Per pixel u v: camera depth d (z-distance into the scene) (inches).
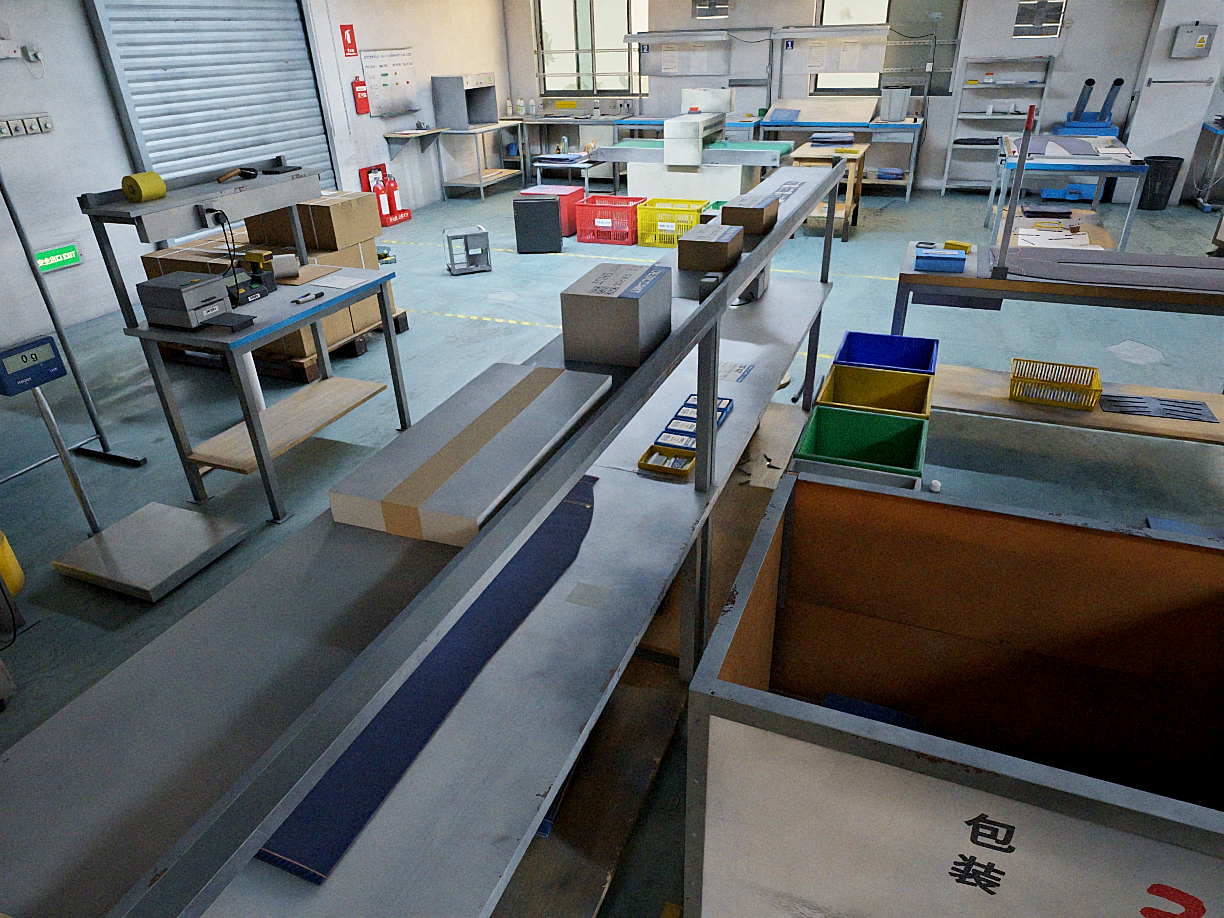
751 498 113.42
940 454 141.09
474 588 32.00
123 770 24.26
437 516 33.87
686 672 81.36
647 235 280.86
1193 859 39.81
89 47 214.75
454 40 364.74
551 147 422.19
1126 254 136.83
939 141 351.62
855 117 336.76
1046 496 127.66
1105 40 313.38
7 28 194.17
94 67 216.82
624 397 44.95
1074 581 64.96
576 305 51.36
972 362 178.41
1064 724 71.74
